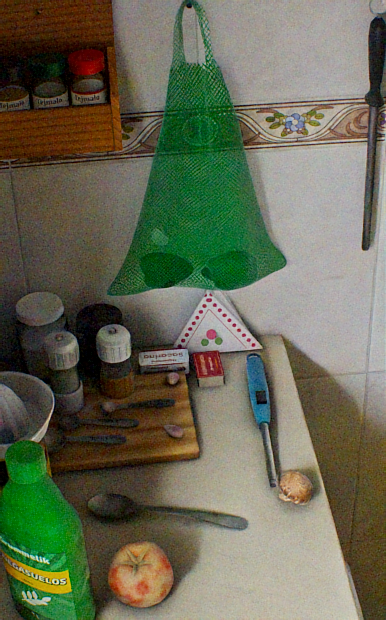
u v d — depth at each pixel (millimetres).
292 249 1480
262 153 1386
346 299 1541
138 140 1356
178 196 1404
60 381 1377
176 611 1146
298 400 1436
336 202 1442
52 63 1219
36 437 1151
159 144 1315
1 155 1255
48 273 1461
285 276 1506
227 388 1462
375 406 1672
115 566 1136
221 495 1293
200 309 1499
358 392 1651
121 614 1145
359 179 1424
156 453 1338
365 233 1450
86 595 1092
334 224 1463
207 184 1349
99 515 1258
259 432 1385
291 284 1515
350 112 1363
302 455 1346
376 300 1548
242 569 1193
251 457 1347
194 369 1492
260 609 1145
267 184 1414
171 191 1343
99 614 1145
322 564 1195
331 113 1361
